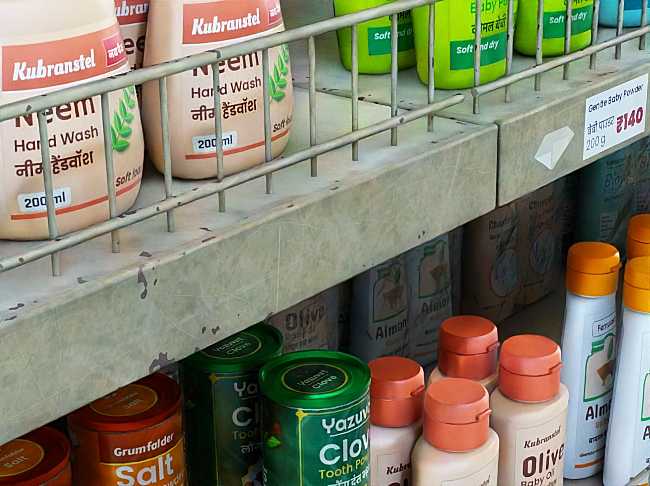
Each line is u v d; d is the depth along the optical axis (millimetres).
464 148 608
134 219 486
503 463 823
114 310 465
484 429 765
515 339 830
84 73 489
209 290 499
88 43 489
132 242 498
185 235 504
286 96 577
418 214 592
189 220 519
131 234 506
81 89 454
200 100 545
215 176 563
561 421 831
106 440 636
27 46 474
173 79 542
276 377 679
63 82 483
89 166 497
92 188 501
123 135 509
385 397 783
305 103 670
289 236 528
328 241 547
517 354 811
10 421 440
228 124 553
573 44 751
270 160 541
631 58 745
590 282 954
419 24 677
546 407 815
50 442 623
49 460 608
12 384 437
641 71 721
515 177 647
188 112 545
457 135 609
